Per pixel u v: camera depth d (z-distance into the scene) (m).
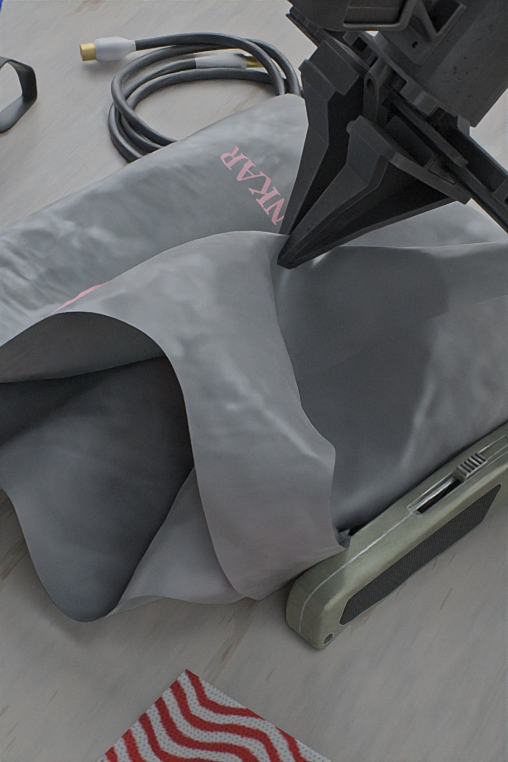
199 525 0.581
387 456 0.650
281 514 0.547
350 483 0.646
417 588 0.642
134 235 0.752
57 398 0.695
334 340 0.670
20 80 0.883
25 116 0.876
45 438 0.634
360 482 0.645
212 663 0.612
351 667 0.613
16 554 0.649
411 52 0.623
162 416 0.657
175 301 0.590
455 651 0.620
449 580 0.645
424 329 0.650
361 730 0.592
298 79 0.910
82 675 0.607
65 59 0.919
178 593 0.578
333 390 0.667
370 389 0.659
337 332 0.670
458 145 0.635
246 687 0.605
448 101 0.629
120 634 0.621
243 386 0.564
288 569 0.573
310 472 0.542
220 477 0.553
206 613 0.630
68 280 0.733
